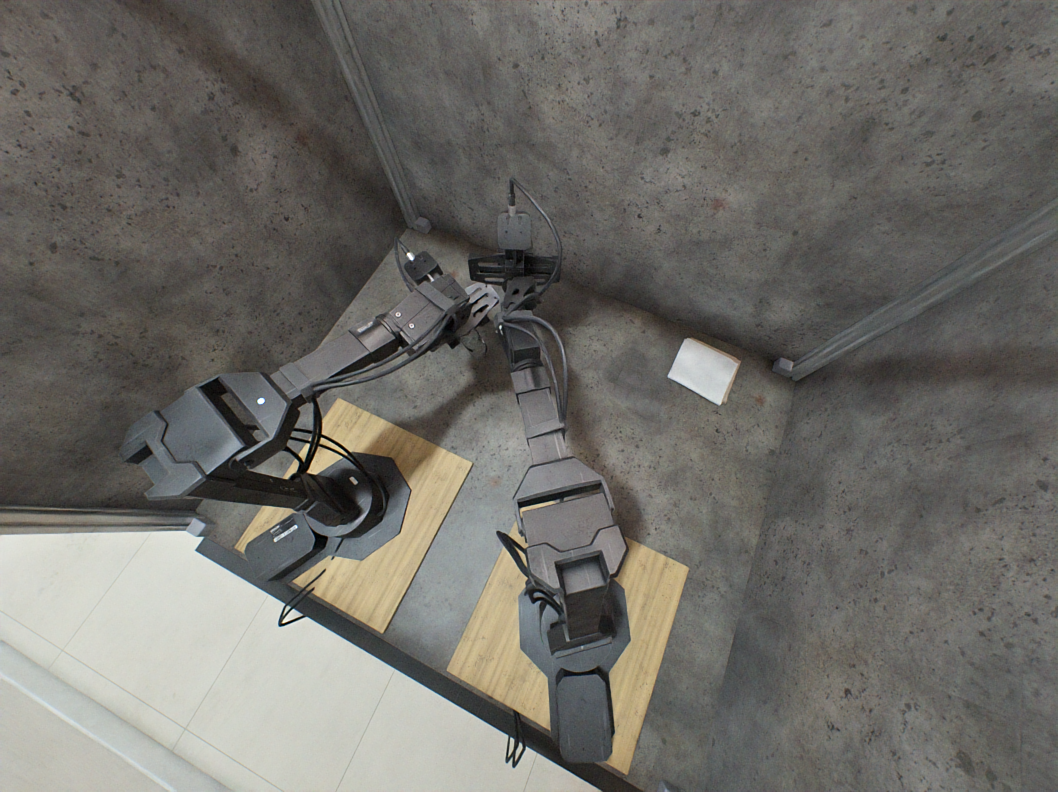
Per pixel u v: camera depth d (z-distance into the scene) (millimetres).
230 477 358
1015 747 294
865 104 422
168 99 468
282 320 757
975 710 325
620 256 797
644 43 461
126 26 412
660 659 662
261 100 563
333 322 892
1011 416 397
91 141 423
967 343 483
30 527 493
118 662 1381
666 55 462
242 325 682
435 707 1344
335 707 1341
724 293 760
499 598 692
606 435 812
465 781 1274
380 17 574
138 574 1482
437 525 735
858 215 526
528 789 1268
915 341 569
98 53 402
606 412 830
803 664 515
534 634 665
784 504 707
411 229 1002
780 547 665
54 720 1229
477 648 665
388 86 677
